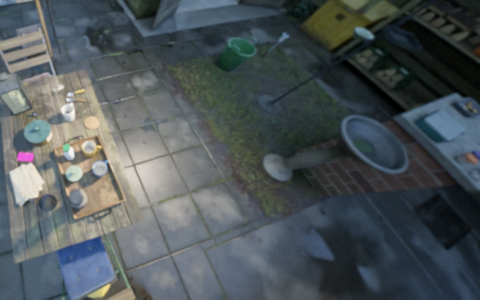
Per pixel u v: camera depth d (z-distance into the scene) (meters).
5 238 1.421
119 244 1.406
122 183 0.883
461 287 1.224
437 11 1.564
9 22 2.719
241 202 1.543
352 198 1.550
